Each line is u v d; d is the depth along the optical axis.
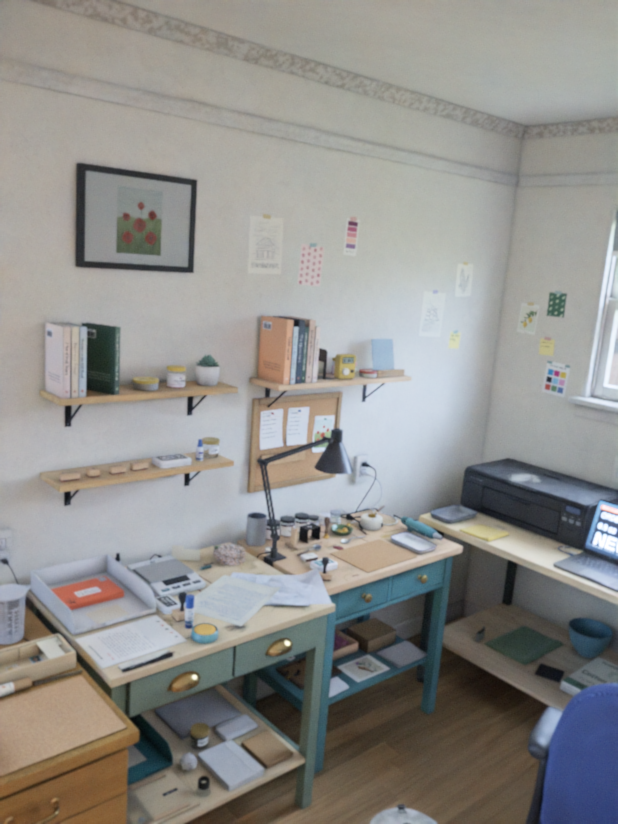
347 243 2.885
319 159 2.712
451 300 3.368
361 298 2.996
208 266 2.499
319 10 2.029
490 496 3.178
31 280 2.127
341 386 3.025
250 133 2.499
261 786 2.572
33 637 2.016
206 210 2.450
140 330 2.384
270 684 2.835
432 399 3.426
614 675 2.985
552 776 1.703
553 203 3.369
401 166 2.989
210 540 2.747
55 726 1.648
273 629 2.182
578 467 3.377
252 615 2.229
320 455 3.011
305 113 2.629
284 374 2.599
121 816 1.690
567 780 1.684
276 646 2.195
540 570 2.711
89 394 2.190
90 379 2.241
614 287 3.263
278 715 2.977
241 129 2.472
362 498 3.251
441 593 2.946
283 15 2.094
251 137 2.505
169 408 2.515
